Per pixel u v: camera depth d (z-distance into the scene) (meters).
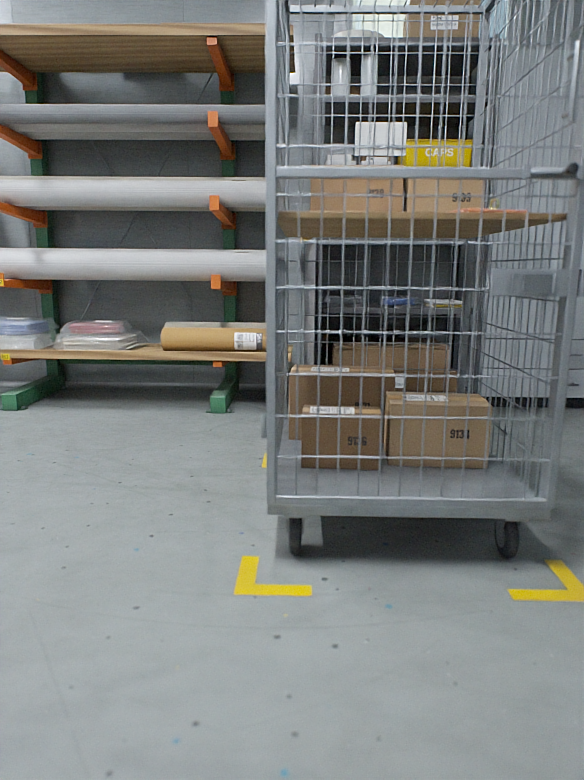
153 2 3.173
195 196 2.903
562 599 1.317
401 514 1.406
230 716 0.965
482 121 1.940
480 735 0.930
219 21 3.186
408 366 3.056
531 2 3.135
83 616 1.238
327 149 3.309
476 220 1.325
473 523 1.710
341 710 0.981
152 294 3.497
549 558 1.506
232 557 1.497
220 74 2.980
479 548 1.557
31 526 1.665
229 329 3.053
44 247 3.346
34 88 3.166
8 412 2.965
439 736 0.928
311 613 1.256
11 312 3.537
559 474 2.129
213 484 2.001
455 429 1.651
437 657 1.117
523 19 3.149
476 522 1.717
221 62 2.835
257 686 1.035
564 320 1.279
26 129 2.950
